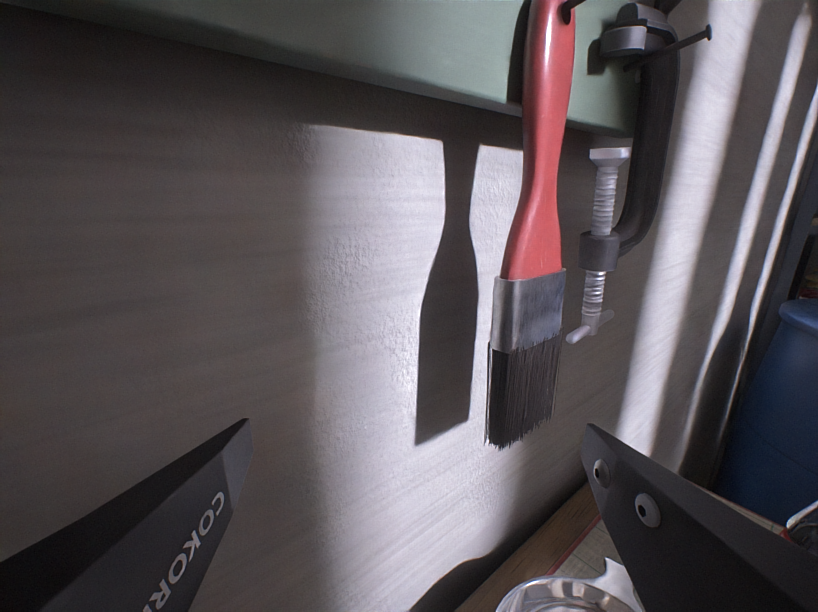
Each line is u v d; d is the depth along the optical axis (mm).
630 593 282
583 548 373
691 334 702
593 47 222
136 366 141
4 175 109
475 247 250
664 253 497
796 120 878
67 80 113
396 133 191
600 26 221
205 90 135
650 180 275
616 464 88
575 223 328
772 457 814
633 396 558
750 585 59
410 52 145
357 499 234
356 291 197
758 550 62
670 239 500
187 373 153
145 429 148
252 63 143
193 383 156
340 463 218
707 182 546
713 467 1442
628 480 84
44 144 113
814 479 739
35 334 121
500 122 238
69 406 131
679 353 677
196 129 136
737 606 61
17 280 116
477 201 241
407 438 251
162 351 146
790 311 842
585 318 275
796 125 892
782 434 798
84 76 115
